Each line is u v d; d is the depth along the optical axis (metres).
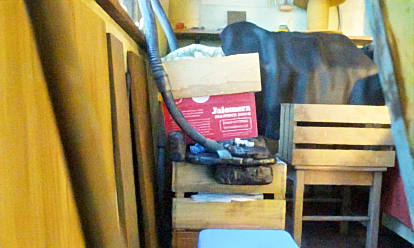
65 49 0.201
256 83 1.287
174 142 1.111
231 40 1.923
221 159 1.107
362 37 2.413
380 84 1.842
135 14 1.744
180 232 1.214
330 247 1.725
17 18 0.378
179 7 2.593
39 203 0.413
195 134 1.122
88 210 0.201
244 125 1.303
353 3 2.650
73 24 0.557
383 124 1.610
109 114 0.768
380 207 1.735
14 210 0.356
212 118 1.296
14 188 0.358
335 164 1.532
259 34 1.972
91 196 0.201
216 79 1.280
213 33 2.365
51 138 0.455
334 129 1.519
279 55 1.837
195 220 1.213
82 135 0.201
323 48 1.924
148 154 1.227
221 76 1.280
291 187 2.741
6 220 0.341
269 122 1.826
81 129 0.201
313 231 1.937
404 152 0.320
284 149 1.669
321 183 1.559
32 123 0.403
